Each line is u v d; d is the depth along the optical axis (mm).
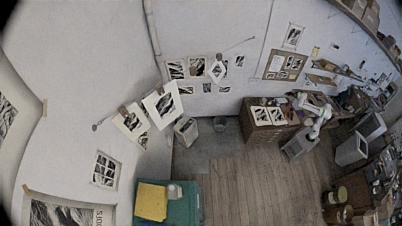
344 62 1374
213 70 1098
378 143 1880
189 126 1878
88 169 419
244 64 1636
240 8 1007
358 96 1687
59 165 254
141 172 987
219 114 2583
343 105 1785
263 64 1628
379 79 1418
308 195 1568
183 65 1606
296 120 1843
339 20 818
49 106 231
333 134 2306
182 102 2222
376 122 1308
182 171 1970
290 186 1727
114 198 557
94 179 442
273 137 2034
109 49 582
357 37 890
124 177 722
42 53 156
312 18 945
